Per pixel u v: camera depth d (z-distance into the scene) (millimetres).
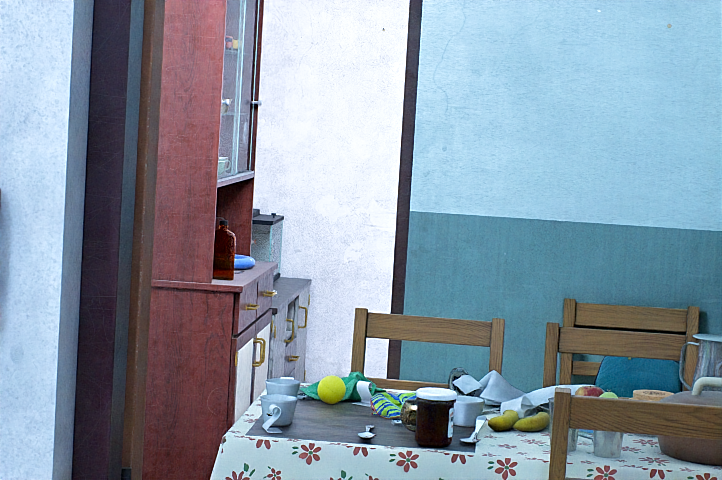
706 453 3662
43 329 1812
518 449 3727
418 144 5144
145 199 1975
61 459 1858
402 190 5188
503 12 5094
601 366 4872
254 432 3737
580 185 5113
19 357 1817
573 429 3728
